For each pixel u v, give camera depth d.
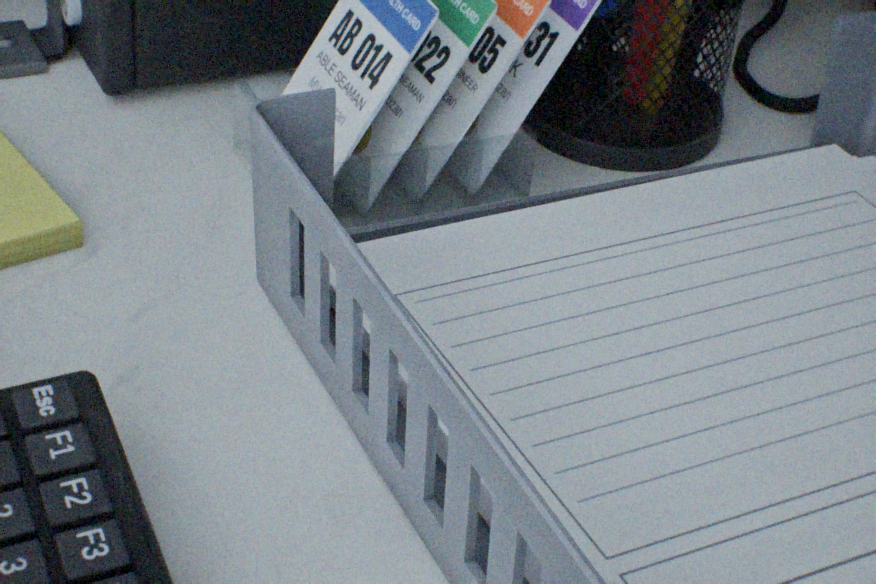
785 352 0.483
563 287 0.501
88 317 0.502
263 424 0.467
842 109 0.602
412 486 0.426
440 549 0.417
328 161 0.513
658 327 0.488
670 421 0.451
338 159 0.543
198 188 0.569
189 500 0.439
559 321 0.486
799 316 0.499
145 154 0.585
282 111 0.496
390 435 0.437
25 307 0.504
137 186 0.567
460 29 0.542
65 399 0.431
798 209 0.552
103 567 0.382
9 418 0.431
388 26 0.542
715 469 0.436
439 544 0.416
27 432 0.423
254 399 0.476
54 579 0.385
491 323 0.482
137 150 0.587
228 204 0.563
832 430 0.454
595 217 0.536
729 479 0.433
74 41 0.632
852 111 0.605
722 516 0.420
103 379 0.478
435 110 0.570
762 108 0.656
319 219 0.448
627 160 0.601
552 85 0.600
